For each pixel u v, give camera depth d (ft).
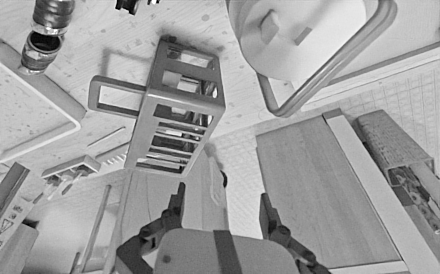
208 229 4.695
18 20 1.802
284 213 4.795
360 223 4.103
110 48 1.924
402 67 1.867
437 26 1.722
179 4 1.692
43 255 12.786
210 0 1.668
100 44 1.905
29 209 8.817
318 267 0.568
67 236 11.111
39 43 1.869
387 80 1.956
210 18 1.747
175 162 1.767
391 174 5.631
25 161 2.915
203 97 1.450
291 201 4.886
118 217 4.738
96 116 2.402
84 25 1.810
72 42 1.901
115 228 4.583
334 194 4.596
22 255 9.170
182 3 1.687
